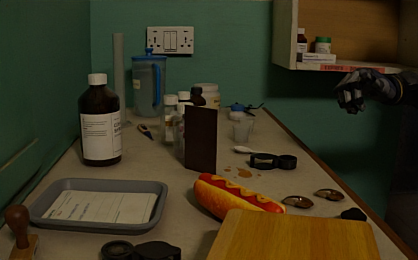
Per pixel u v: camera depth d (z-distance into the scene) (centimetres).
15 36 52.0
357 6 116.8
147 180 63.6
